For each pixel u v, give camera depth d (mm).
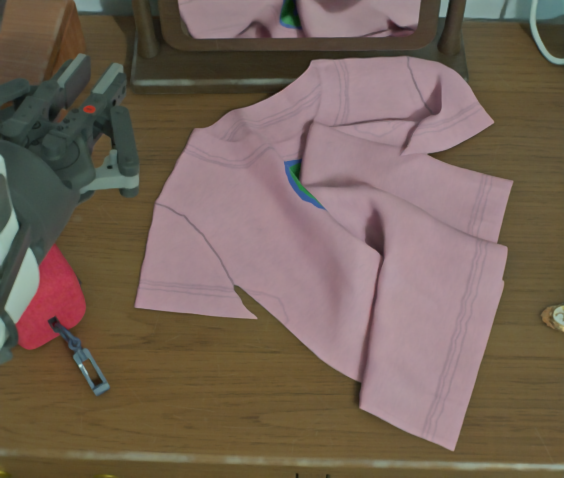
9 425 711
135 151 587
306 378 729
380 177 810
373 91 854
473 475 704
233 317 755
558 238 790
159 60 870
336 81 855
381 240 778
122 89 650
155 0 948
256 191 813
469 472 699
